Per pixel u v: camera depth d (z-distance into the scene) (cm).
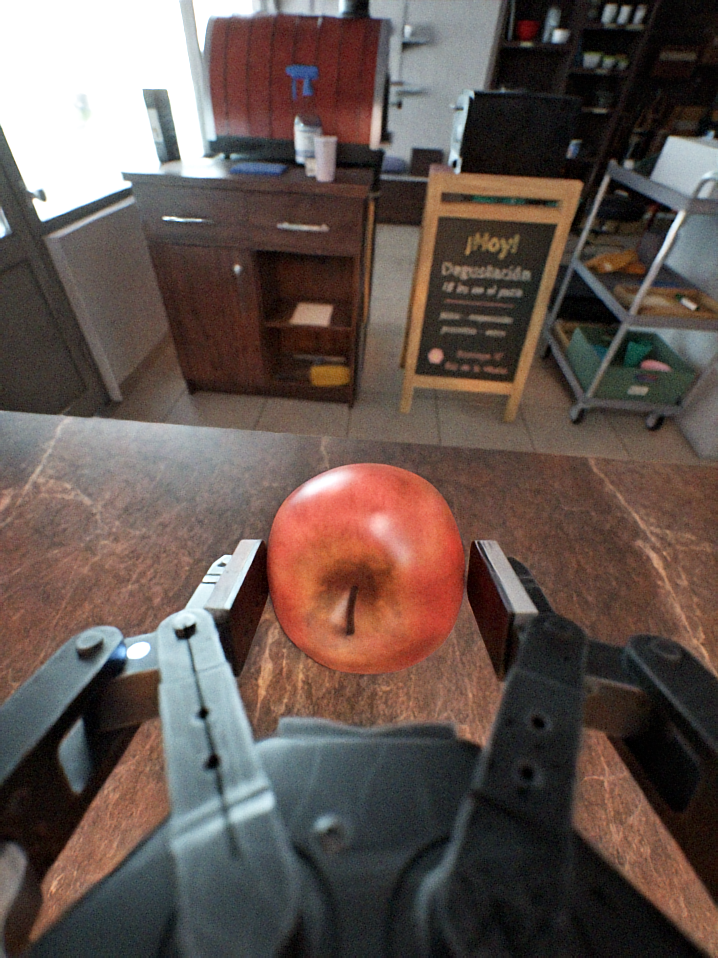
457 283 161.1
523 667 8.1
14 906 5.6
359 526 11.6
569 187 142.1
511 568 11.4
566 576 44.4
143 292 198.3
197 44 235.8
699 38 346.5
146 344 205.1
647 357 196.5
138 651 9.3
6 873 5.8
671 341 200.3
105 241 168.1
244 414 186.2
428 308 166.7
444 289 162.6
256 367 179.5
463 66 372.4
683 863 28.4
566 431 186.2
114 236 173.3
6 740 6.9
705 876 6.7
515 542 47.4
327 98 145.5
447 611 12.2
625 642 39.4
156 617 39.4
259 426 180.4
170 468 53.9
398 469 13.8
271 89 145.6
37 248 142.3
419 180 399.5
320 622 12.3
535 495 52.9
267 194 134.6
